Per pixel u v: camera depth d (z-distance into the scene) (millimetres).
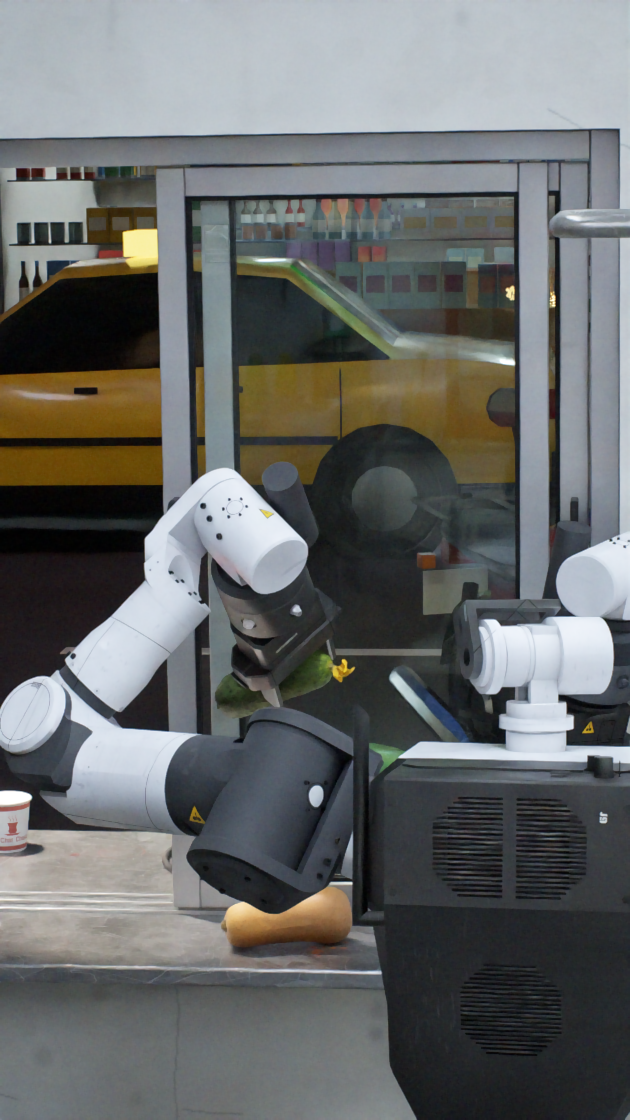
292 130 2624
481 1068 2078
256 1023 2765
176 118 2635
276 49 2614
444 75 2599
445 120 2606
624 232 1109
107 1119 2800
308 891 2186
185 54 2625
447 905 2043
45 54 2641
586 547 2573
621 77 2580
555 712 2215
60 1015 2789
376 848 2168
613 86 2583
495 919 2039
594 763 2051
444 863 2158
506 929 2040
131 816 2324
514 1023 2062
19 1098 2808
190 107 2632
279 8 2608
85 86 2641
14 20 2639
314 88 2616
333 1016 2755
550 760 2154
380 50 2603
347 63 2608
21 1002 2791
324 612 2587
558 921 2030
